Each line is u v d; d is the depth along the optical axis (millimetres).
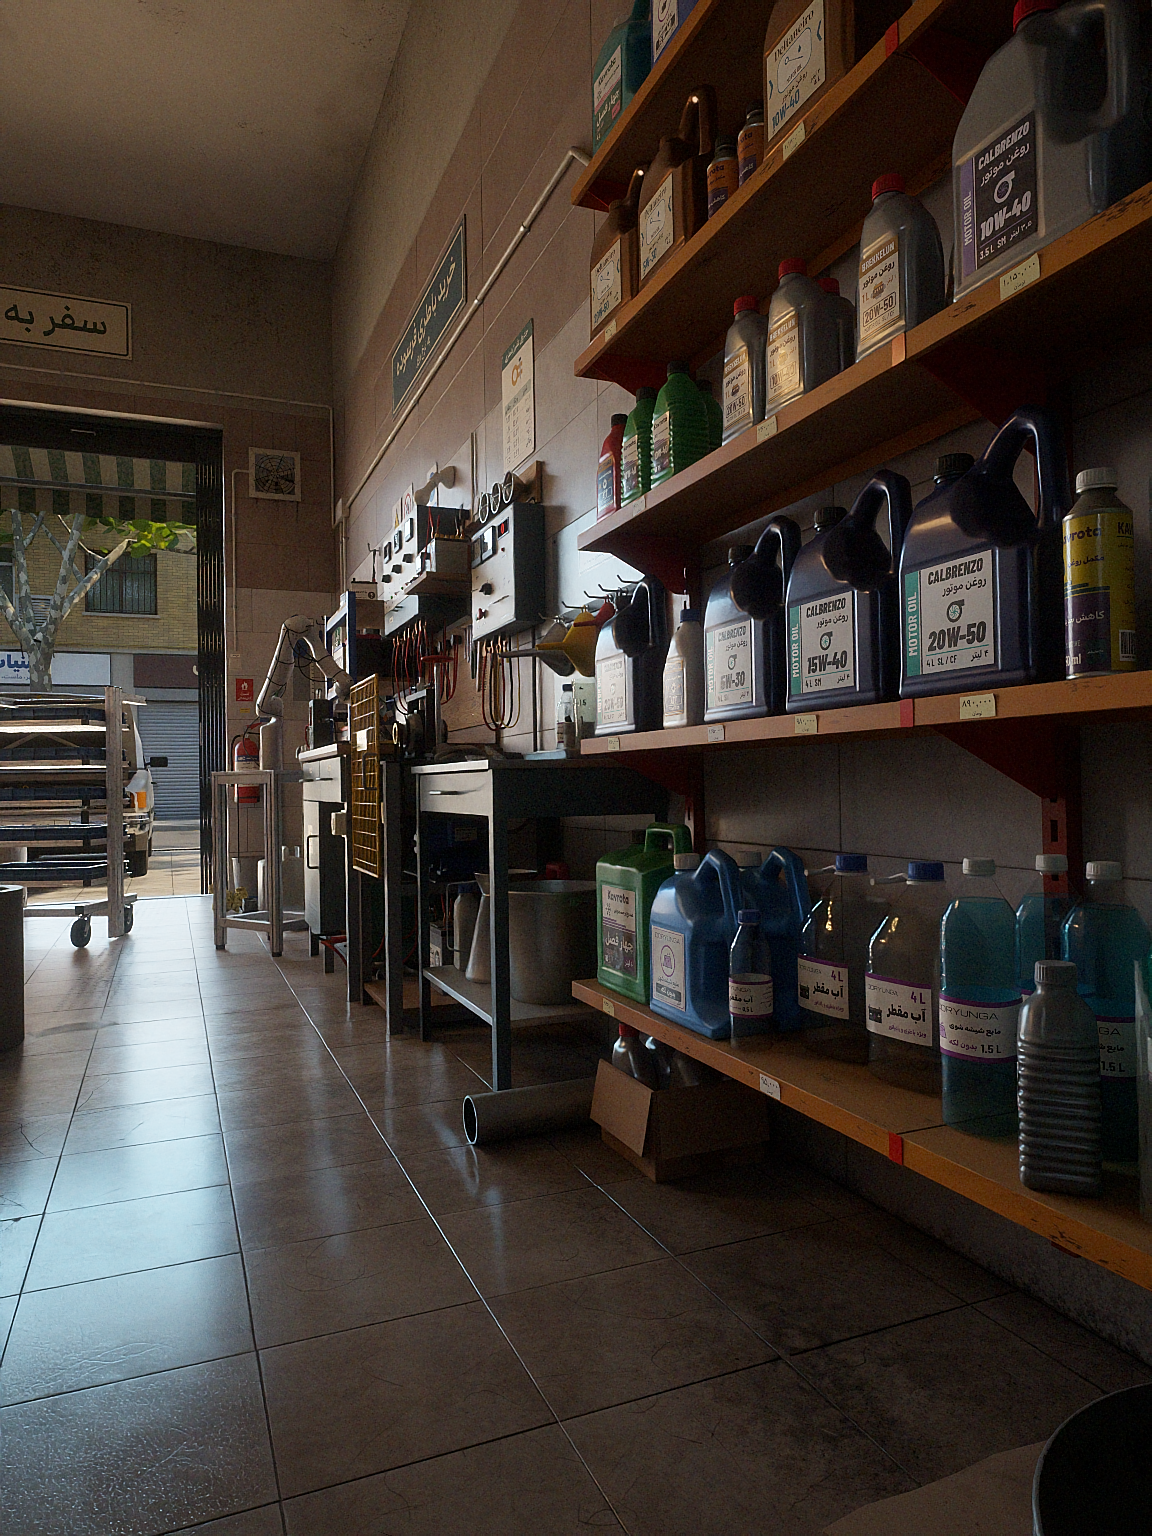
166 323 6315
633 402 2424
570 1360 1202
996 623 1047
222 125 5308
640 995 1834
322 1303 1345
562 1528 931
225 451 6440
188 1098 2246
